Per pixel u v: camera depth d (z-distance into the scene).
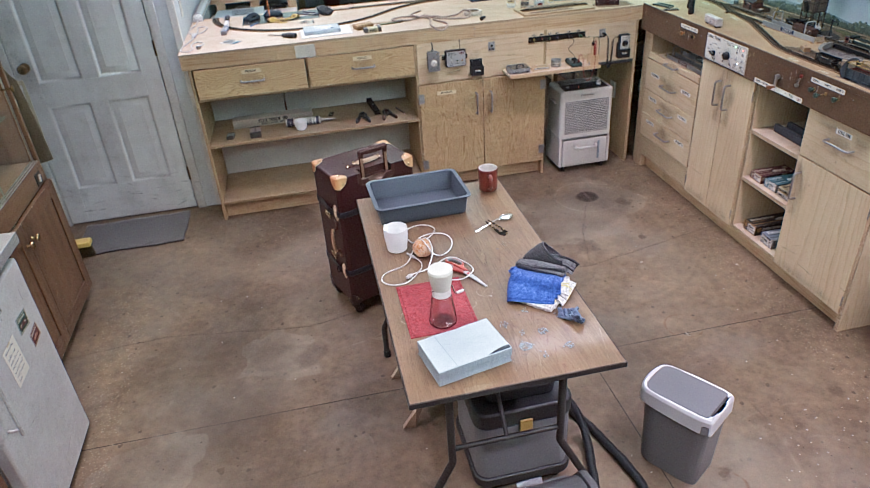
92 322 3.378
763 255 3.485
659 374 2.351
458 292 1.982
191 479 2.489
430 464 2.487
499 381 1.783
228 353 3.108
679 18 3.765
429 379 1.805
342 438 2.621
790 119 3.376
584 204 4.156
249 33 4.057
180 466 2.545
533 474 2.338
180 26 3.937
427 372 1.829
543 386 2.203
